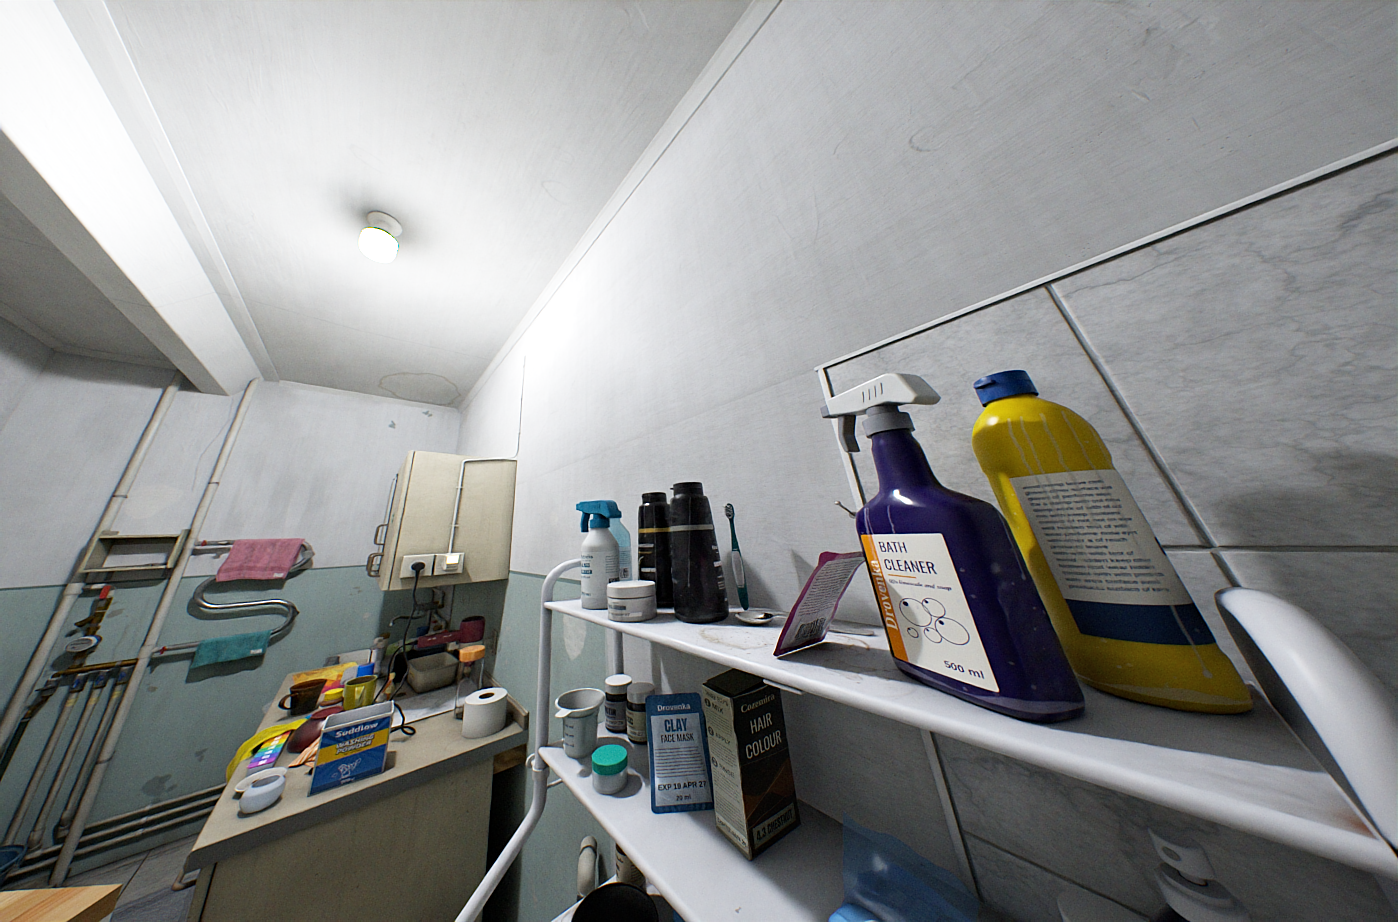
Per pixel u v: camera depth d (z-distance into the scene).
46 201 0.900
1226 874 0.216
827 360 0.486
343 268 1.343
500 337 1.839
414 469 1.243
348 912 0.705
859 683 0.237
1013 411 0.259
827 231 0.522
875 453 0.280
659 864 0.329
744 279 0.637
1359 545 0.203
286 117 0.867
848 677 0.247
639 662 0.675
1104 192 0.312
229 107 0.843
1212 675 0.185
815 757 0.411
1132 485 0.267
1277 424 0.228
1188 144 0.281
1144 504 0.262
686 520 0.457
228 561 1.792
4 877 1.185
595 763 0.436
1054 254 0.330
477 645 1.162
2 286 1.362
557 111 0.878
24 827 1.339
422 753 0.881
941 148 0.421
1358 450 0.208
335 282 1.412
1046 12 0.366
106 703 1.520
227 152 0.938
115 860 1.421
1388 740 0.111
